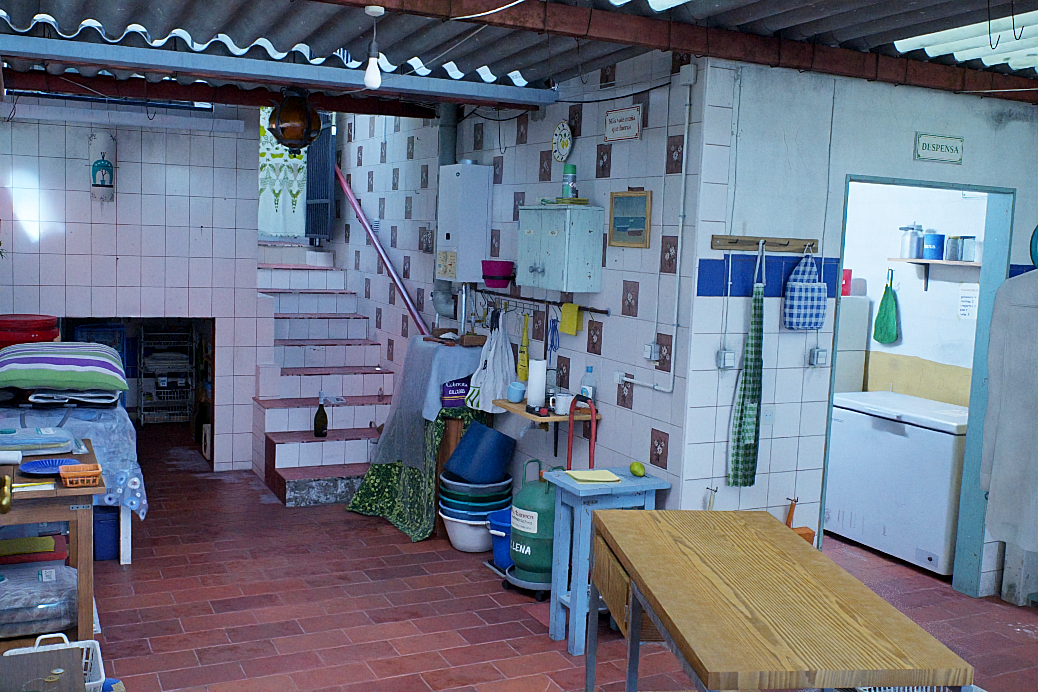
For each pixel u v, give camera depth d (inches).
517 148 218.61
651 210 172.57
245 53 192.37
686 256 163.64
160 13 154.68
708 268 162.72
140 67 172.64
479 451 213.34
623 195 179.23
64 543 165.52
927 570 216.43
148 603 179.68
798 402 174.24
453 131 244.81
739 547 98.15
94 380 192.12
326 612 179.34
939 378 239.85
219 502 246.49
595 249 186.30
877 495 224.38
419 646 166.29
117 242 259.27
